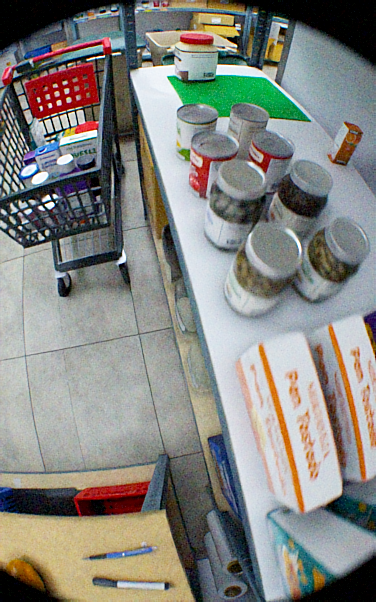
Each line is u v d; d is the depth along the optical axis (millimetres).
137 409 1231
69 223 847
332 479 226
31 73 812
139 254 1492
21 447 1136
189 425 1211
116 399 1244
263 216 472
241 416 362
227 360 388
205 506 1075
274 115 596
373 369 266
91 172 630
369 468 227
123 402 1240
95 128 905
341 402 270
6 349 1302
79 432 1184
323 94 556
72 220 845
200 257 440
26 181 910
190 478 1125
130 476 985
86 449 1158
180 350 1023
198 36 509
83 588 292
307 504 218
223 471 648
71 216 897
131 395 1252
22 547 316
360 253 295
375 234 474
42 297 1403
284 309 414
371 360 270
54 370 1278
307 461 235
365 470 226
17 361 1284
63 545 330
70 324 1357
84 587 293
